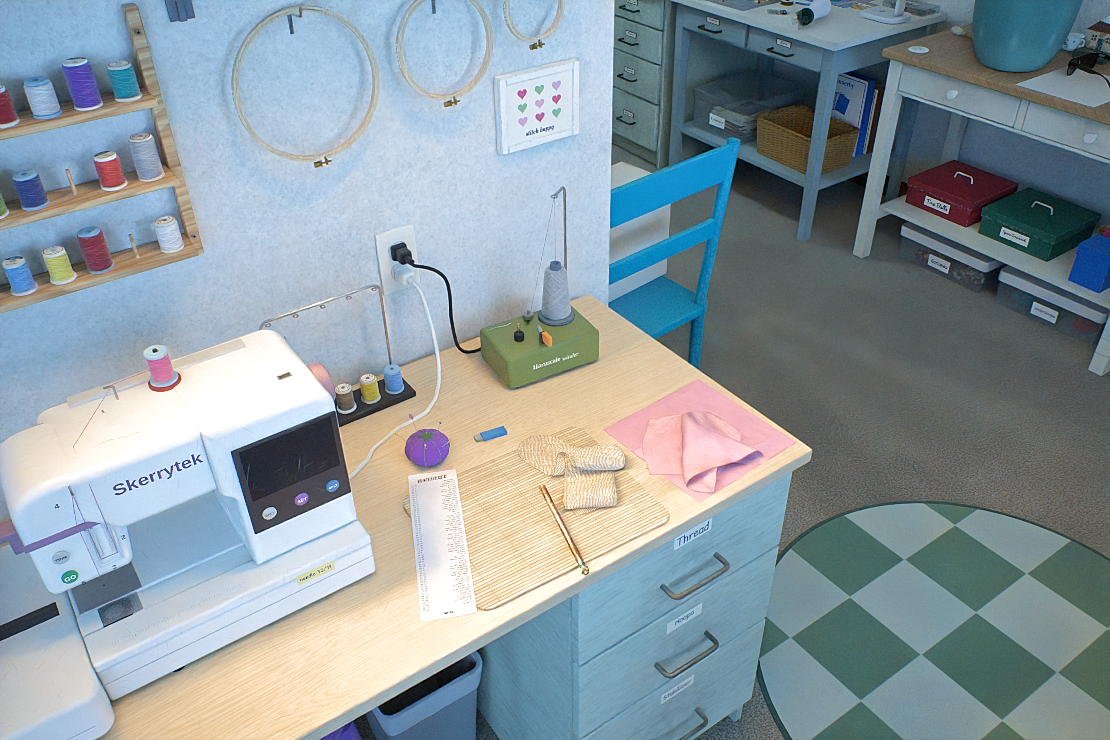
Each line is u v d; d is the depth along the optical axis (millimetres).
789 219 3693
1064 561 2211
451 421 1505
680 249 2133
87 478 978
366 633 1164
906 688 1937
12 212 1129
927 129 3586
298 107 1317
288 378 1101
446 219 1559
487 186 1575
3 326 1227
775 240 3553
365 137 1400
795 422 2661
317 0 1261
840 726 1869
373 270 1523
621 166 2349
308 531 1172
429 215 1535
